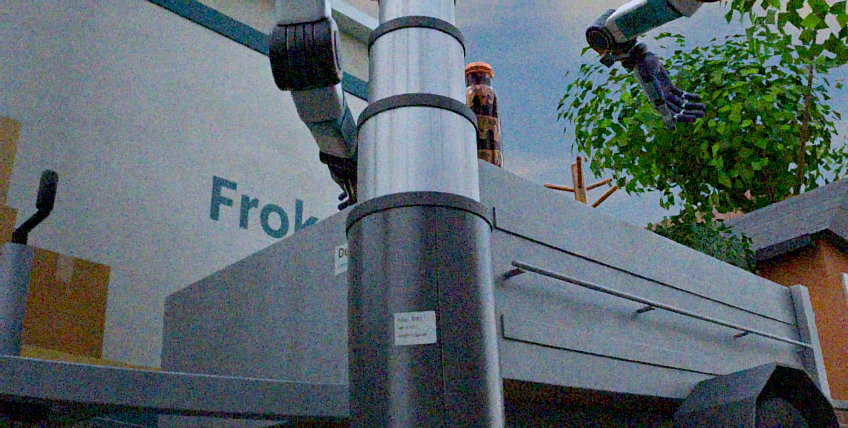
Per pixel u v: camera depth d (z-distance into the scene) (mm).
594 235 1462
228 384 993
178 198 2971
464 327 790
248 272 1473
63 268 2465
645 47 1624
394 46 942
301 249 1395
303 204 3511
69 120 2664
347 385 1097
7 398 823
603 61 1559
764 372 1480
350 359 787
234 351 1423
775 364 1506
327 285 1321
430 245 812
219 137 3241
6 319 940
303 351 1304
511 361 1148
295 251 1403
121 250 2683
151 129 2965
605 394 1338
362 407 748
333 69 1100
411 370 748
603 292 1419
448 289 798
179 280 2849
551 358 1228
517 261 1188
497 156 1394
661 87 1651
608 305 1417
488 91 1446
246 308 1441
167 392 938
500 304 1175
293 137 3597
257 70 3543
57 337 2360
